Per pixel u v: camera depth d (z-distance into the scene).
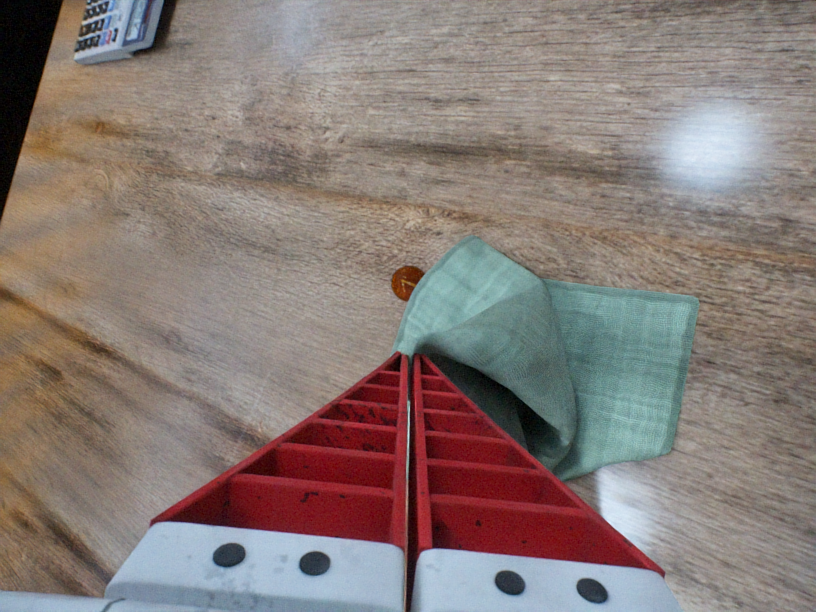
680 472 0.245
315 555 0.075
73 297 0.558
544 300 0.257
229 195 0.448
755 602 0.224
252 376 0.401
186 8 0.526
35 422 0.561
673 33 0.276
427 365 0.175
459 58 0.345
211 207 0.458
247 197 0.435
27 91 0.755
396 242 0.349
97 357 0.517
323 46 0.414
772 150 0.245
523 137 0.313
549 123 0.305
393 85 0.371
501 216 0.312
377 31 0.387
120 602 0.060
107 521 0.469
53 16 0.760
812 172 0.236
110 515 0.468
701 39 0.269
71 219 0.585
